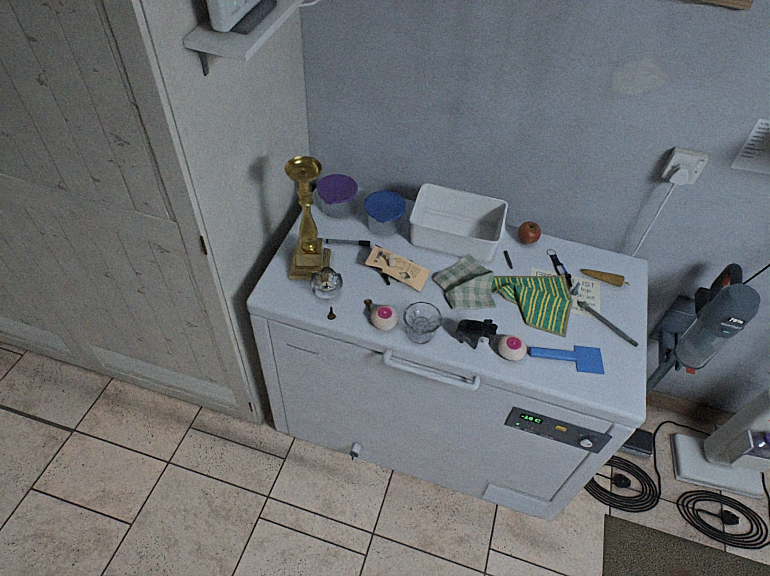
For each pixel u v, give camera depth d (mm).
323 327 1485
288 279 1568
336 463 2110
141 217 1358
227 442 2138
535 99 1516
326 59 1621
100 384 2262
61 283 1758
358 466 2107
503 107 1562
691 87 1374
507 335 1444
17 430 2124
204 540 1915
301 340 1577
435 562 1912
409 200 1809
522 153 1653
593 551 1965
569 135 1565
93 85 1089
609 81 1422
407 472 2049
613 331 1518
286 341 1607
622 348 1484
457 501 2046
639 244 1707
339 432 1969
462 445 1754
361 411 1794
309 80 1691
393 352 1469
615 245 1799
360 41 1547
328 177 1728
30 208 1488
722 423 2287
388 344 1455
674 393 2261
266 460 2102
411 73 1572
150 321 1768
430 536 1964
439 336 1474
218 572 1856
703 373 2122
